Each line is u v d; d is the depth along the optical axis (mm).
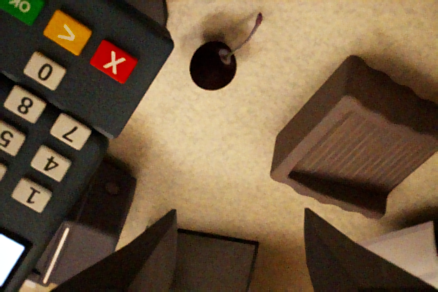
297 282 574
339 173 465
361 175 469
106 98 342
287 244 547
